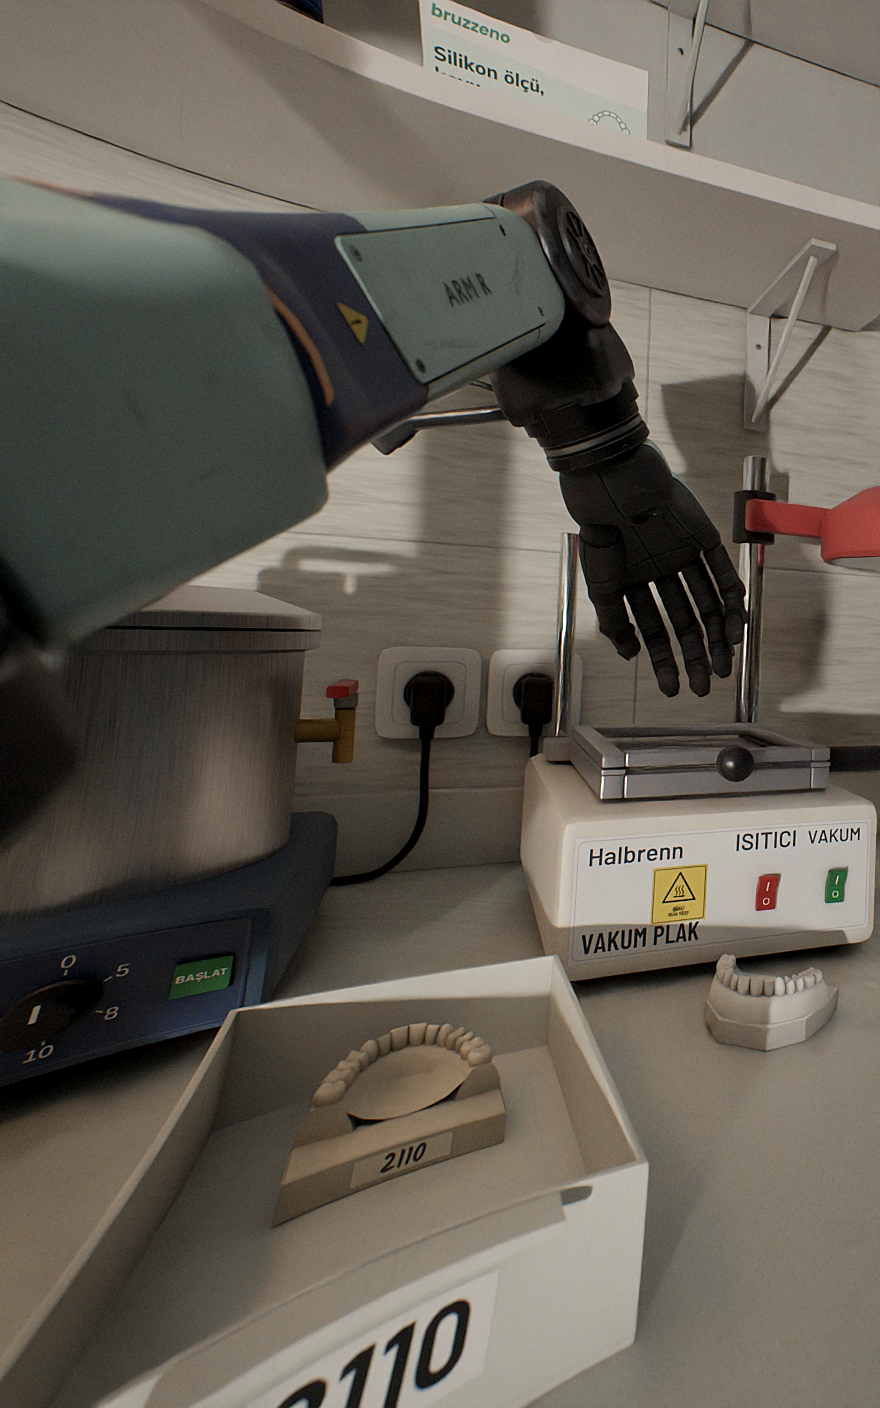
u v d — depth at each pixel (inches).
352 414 9.07
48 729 5.61
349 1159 13.36
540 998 17.46
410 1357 9.94
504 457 31.62
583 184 26.26
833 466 37.22
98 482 6.40
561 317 15.86
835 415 37.26
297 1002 15.59
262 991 17.87
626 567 20.89
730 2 33.60
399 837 29.50
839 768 27.25
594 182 26.11
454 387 11.68
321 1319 9.21
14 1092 17.66
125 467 6.58
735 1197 13.42
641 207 27.46
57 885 17.62
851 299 33.97
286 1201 13.05
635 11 33.73
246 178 27.79
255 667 20.00
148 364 6.79
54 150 27.19
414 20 30.66
